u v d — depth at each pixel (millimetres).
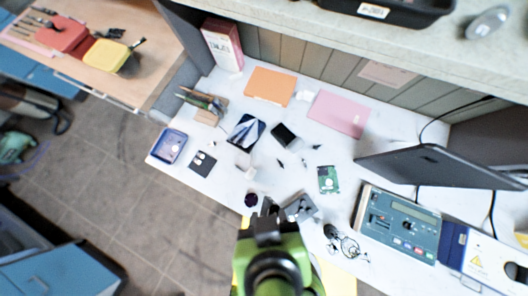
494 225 412
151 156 508
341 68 487
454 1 175
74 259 986
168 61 489
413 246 371
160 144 535
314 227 439
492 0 209
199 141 535
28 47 541
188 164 504
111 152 1377
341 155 489
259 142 520
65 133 1464
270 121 538
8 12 1001
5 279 758
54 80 1295
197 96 493
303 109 542
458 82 209
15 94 1273
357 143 497
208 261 1093
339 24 216
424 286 386
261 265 139
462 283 362
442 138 483
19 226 1051
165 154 526
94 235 1192
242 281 155
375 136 499
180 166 515
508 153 338
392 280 394
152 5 568
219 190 485
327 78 552
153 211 1212
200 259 1099
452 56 190
